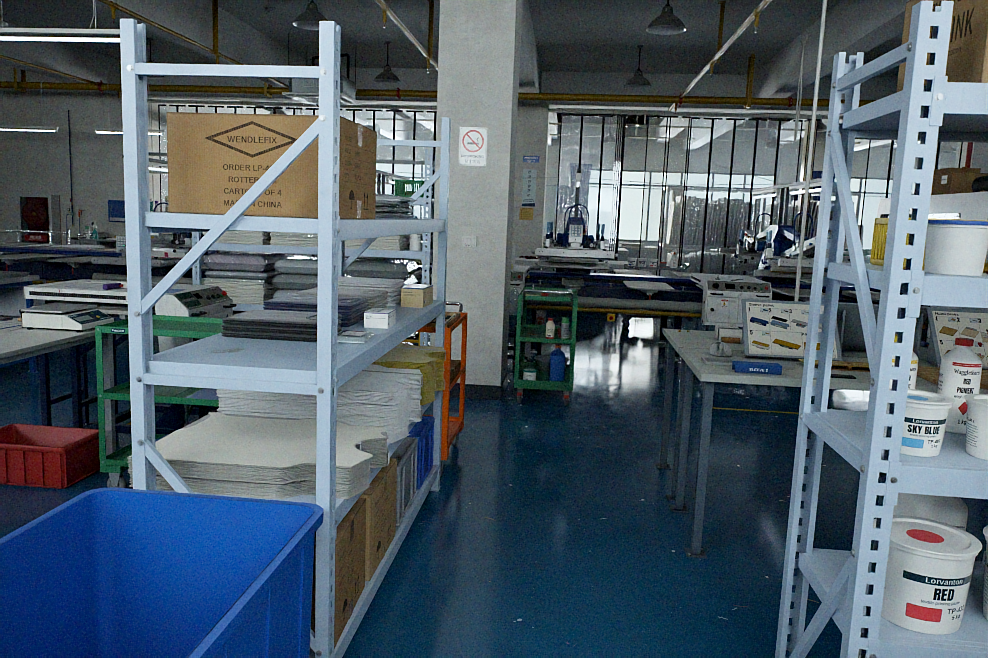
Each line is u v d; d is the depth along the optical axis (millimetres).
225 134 2279
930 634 1708
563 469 4655
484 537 3626
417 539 3575
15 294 6719
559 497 4184
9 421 5211
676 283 8860
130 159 2134
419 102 14050
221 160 2292
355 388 2987
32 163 14808
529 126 13685
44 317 4021
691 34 10587
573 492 4269
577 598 3076
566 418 5849
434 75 13844
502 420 5721
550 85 13646
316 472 2200
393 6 9737
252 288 6397
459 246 6217
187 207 2325
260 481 2348
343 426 2810
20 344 3631
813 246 7373
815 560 2067
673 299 8302
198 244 2148
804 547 2154
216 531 2163
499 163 6091
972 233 1593
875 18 7725
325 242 2105
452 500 4080
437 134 6114
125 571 2208
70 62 12798
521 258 13346
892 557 1734
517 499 4131
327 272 2116
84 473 4190
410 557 3385
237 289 6405
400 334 3059
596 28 10458
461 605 2986
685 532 3775
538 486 4343
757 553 3565
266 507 2139
